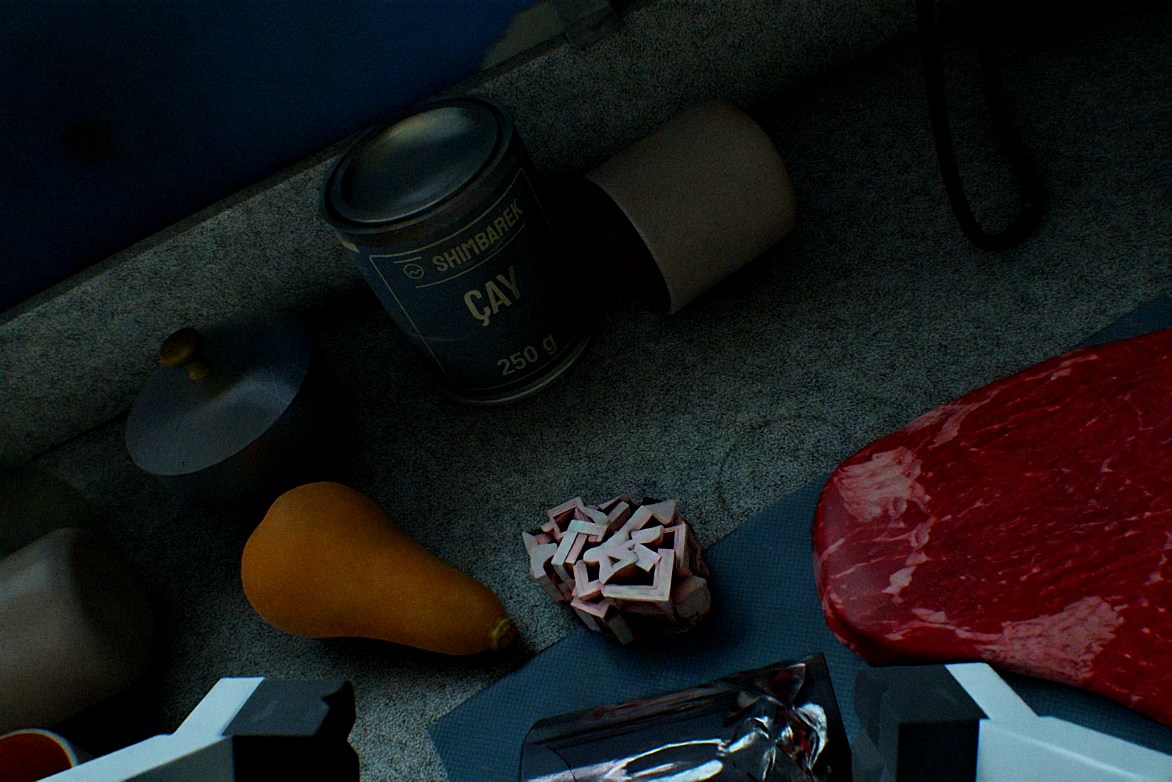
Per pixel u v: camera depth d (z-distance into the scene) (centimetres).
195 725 10.3
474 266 46.1
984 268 47.7
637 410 49.2
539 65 55.7
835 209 53.6
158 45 51.4
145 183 56.0
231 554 52.0
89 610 44.2
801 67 60.4
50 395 60.4
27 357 58.3
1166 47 53.2
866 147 56.0
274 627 47.9
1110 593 34.1
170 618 50.5
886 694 10.8
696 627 40.6
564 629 42.7
